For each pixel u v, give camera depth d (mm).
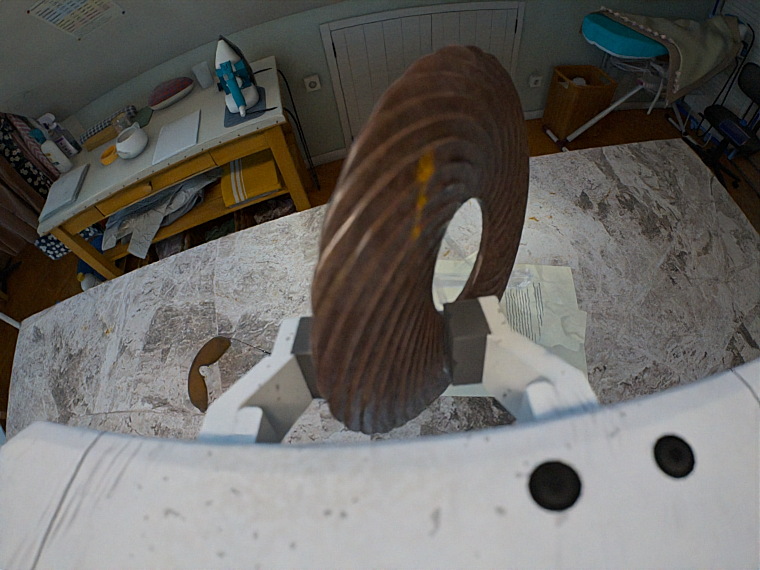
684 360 425
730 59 1059
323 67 1456
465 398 457
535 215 585
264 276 588
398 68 1547
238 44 1225
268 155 1365
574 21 1398
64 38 654
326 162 1983
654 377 424
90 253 1177
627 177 611
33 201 999
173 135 1007
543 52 1580
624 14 1163
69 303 628
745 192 1589
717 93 1614
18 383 544
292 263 593
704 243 516
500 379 80
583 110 1702
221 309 567
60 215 938
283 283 576
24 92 759
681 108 1939
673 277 494
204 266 616
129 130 983
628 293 494
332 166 1965
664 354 437
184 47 1119
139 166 963
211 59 1241
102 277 1655
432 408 457
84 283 1424
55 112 1034
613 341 462
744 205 1539
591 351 461
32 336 602
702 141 1855
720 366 406
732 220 531
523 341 74
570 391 60
